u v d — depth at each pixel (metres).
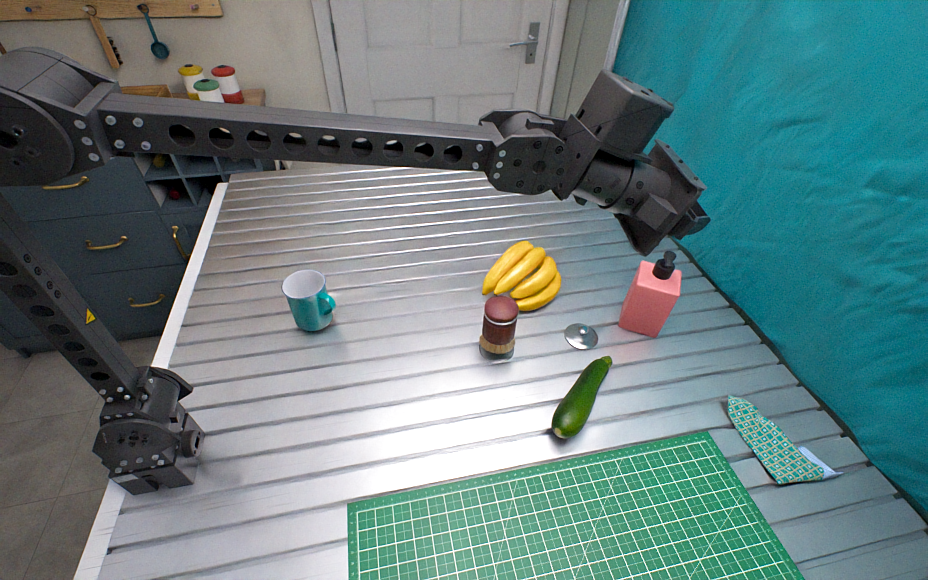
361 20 1.545
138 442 0.544
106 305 1.665
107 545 0.585
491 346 0.789
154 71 1.510
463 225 1.128
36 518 1.353
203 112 0.328
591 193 0.445
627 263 1.037
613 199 0.449
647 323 0.851
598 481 0.660
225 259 1.005
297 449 0.697
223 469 0.659
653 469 0.675
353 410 0.747
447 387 0.775
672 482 0.662
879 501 0.665
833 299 0.739
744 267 0.910
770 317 0.870
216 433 0.711
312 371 0.791
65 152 0.297
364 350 0.828
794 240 0.797
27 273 0.378
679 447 0.703
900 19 0.596
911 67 0.594
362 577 0.562
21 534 1.320
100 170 1.320
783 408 0.764
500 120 0.421
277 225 1.105
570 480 0.659
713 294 0.968
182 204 1.478
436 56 1.685
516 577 0.567
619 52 1.258
